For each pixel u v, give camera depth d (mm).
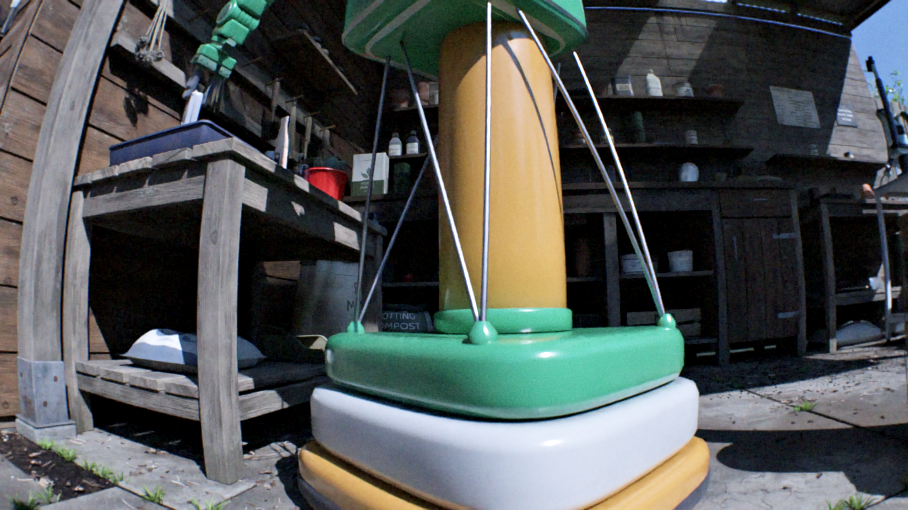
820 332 2082
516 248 560
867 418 649
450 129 616
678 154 2652
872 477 393
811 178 2497
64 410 669
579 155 2766
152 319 1112
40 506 358
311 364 1167
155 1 1006
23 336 623
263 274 1723
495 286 555
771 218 1977
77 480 488
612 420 393
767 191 1997
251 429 1022
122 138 989
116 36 882
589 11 2953
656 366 484
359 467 496
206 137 767
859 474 423
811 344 2168
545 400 377
